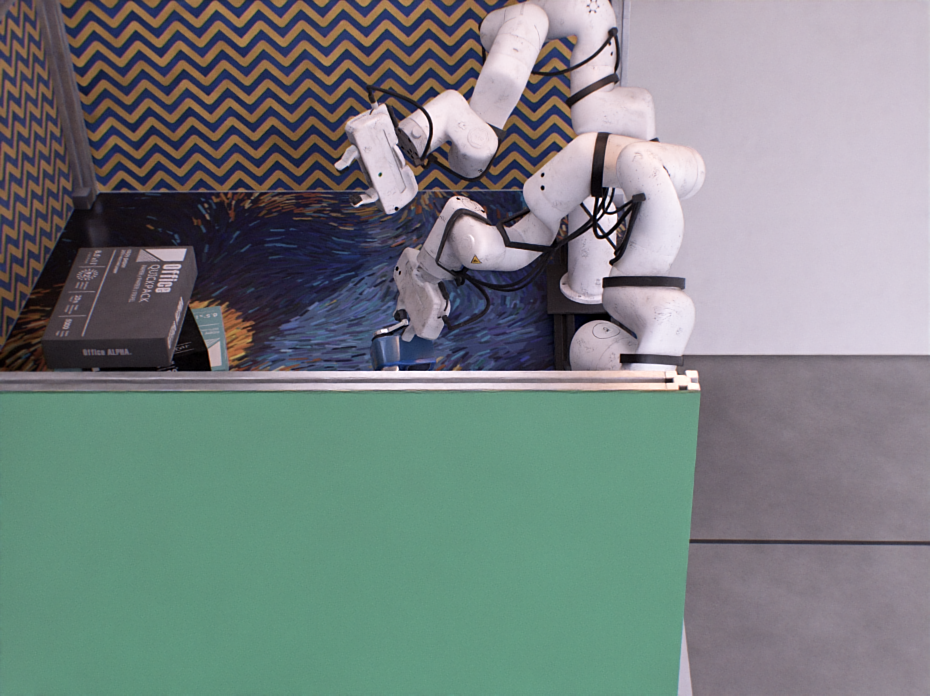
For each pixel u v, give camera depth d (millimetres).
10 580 1963
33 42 3117
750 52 3667
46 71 3196
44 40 3177
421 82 3245
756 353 4193
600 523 1873
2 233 2930
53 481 1861
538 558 1911
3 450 1834
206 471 1843
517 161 3350
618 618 1969
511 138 3317
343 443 1810
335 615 1983
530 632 1990
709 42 3655
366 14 3159
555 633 1990
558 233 3233
